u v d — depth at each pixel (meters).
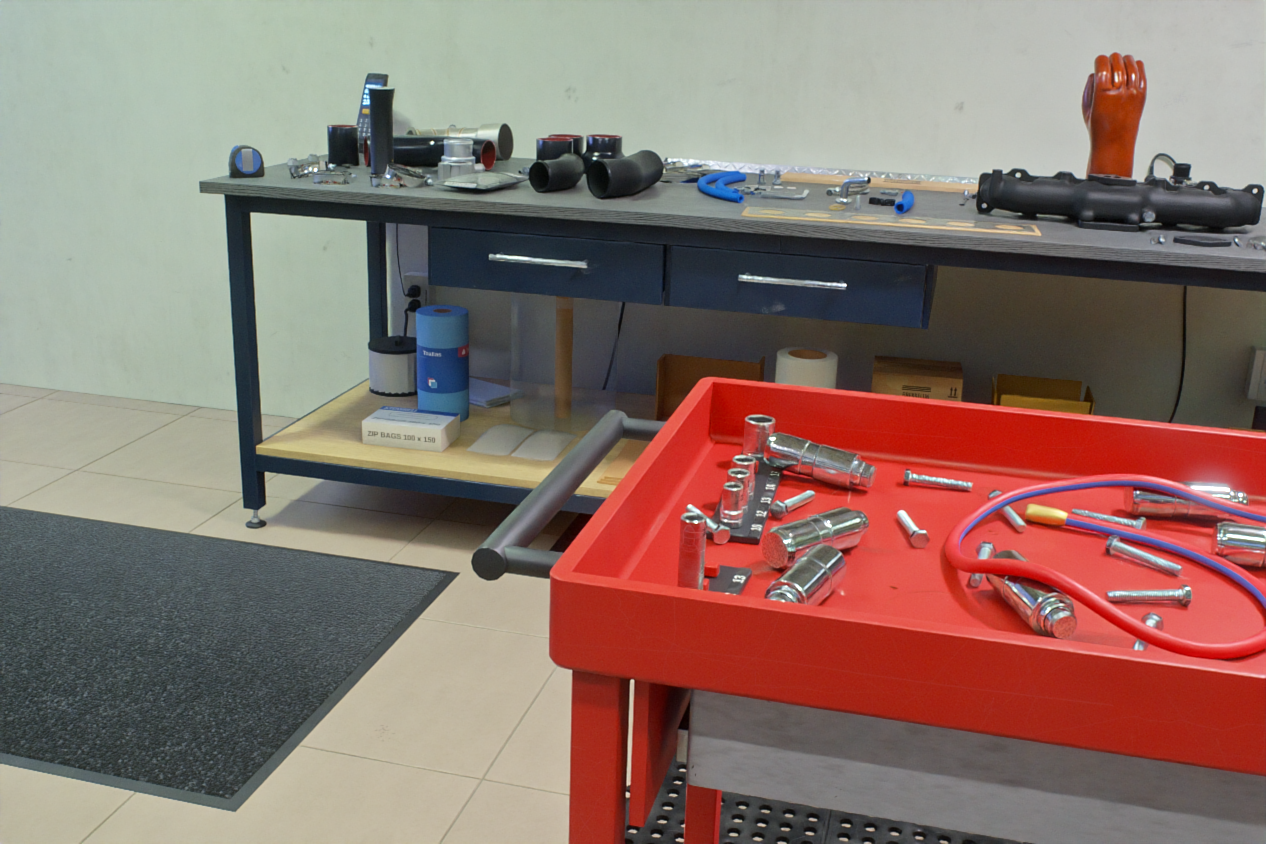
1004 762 0.765
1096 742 0.692
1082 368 3.173
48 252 3.832
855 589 0.872
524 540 0.866
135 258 3.761
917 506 1.022
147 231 3.726
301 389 3.746
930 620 0.831
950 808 0.782
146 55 3.567
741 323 3.359
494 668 2.401
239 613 2.565
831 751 0.792
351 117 3.467
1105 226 2.486
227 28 3.484
